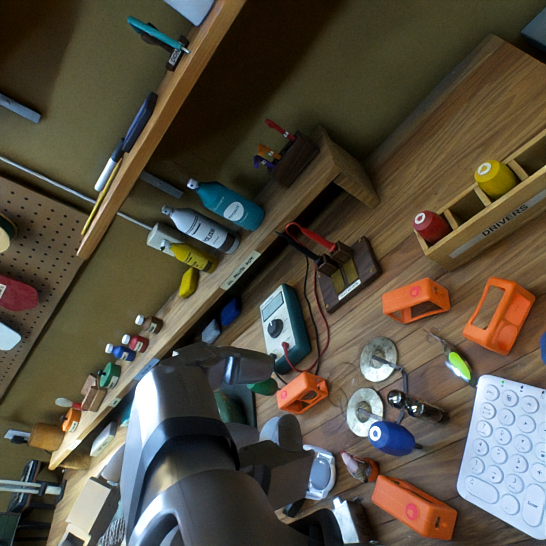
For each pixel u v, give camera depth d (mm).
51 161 764
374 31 654
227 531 130
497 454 405
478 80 646
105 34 625
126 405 1386
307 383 621
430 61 694
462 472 429
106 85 677
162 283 1016
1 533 2760
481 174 457
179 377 212
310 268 818
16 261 898
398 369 547
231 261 824
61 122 714
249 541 127
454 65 702
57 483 3487
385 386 560
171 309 1004
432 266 576
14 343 1046
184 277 951
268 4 616
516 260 480
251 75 686
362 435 553
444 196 608
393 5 631
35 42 625
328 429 613
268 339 773
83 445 1479
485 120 602
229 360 282
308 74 692
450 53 688
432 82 720
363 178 747
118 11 606
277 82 697
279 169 715
